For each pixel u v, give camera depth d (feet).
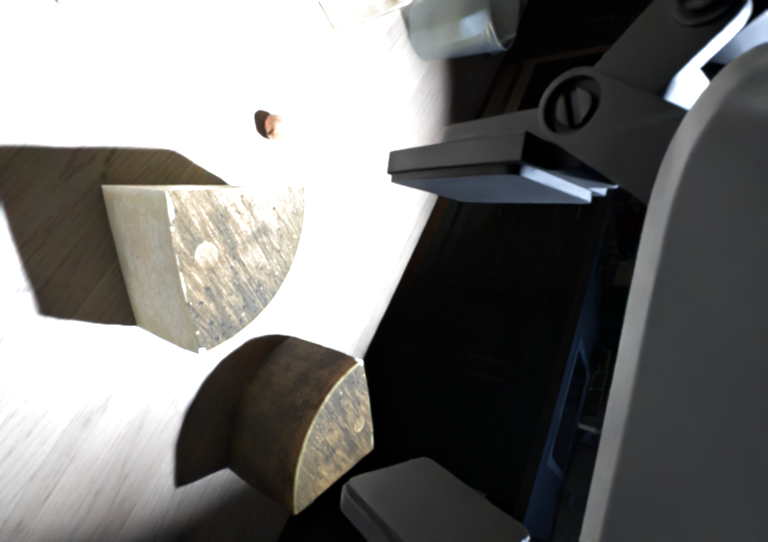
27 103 0.791
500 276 6.353
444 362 6.004
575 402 6.220
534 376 5.293
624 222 6.706
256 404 1.211
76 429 0.929
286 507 1.093
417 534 0.286
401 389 6.128
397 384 6.178
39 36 0.790
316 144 1.405
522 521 4.346
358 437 1.253
